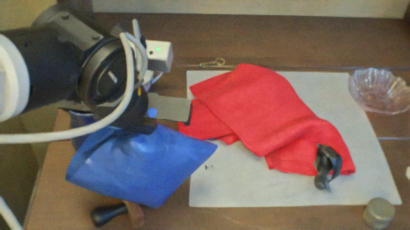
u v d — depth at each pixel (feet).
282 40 3.278
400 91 2.935
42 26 1.013
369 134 2.628
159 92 2.804
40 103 0.968
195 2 3.428
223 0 3.428
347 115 2.735
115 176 1.914
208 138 2.484
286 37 3.308
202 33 3.288
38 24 1.106
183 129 2.518
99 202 2.201
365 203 2.270
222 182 2.324
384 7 3.539
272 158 2.411
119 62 1.137
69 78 1.008
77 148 2.044
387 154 2.527
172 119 1.544
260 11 3.515
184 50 3.127
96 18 3.361
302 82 2.939
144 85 2.569
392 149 2.557
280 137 2.409
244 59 3.089
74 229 2.085
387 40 3.357
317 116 2.605
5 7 3.367
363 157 2.496
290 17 3.510
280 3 3.471
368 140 2.592
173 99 1.565
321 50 3.215
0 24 3.473
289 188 2.317
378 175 2.408
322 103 2.802
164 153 1.900
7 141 0.810
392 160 2.497
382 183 2.370
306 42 3.276
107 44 1.091
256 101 2.639
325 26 3.446
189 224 2.140
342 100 2.832
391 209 2.138
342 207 2.253
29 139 0.825
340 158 2.113
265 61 3.086
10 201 3.951
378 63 3.141
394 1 3.501
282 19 3.483
